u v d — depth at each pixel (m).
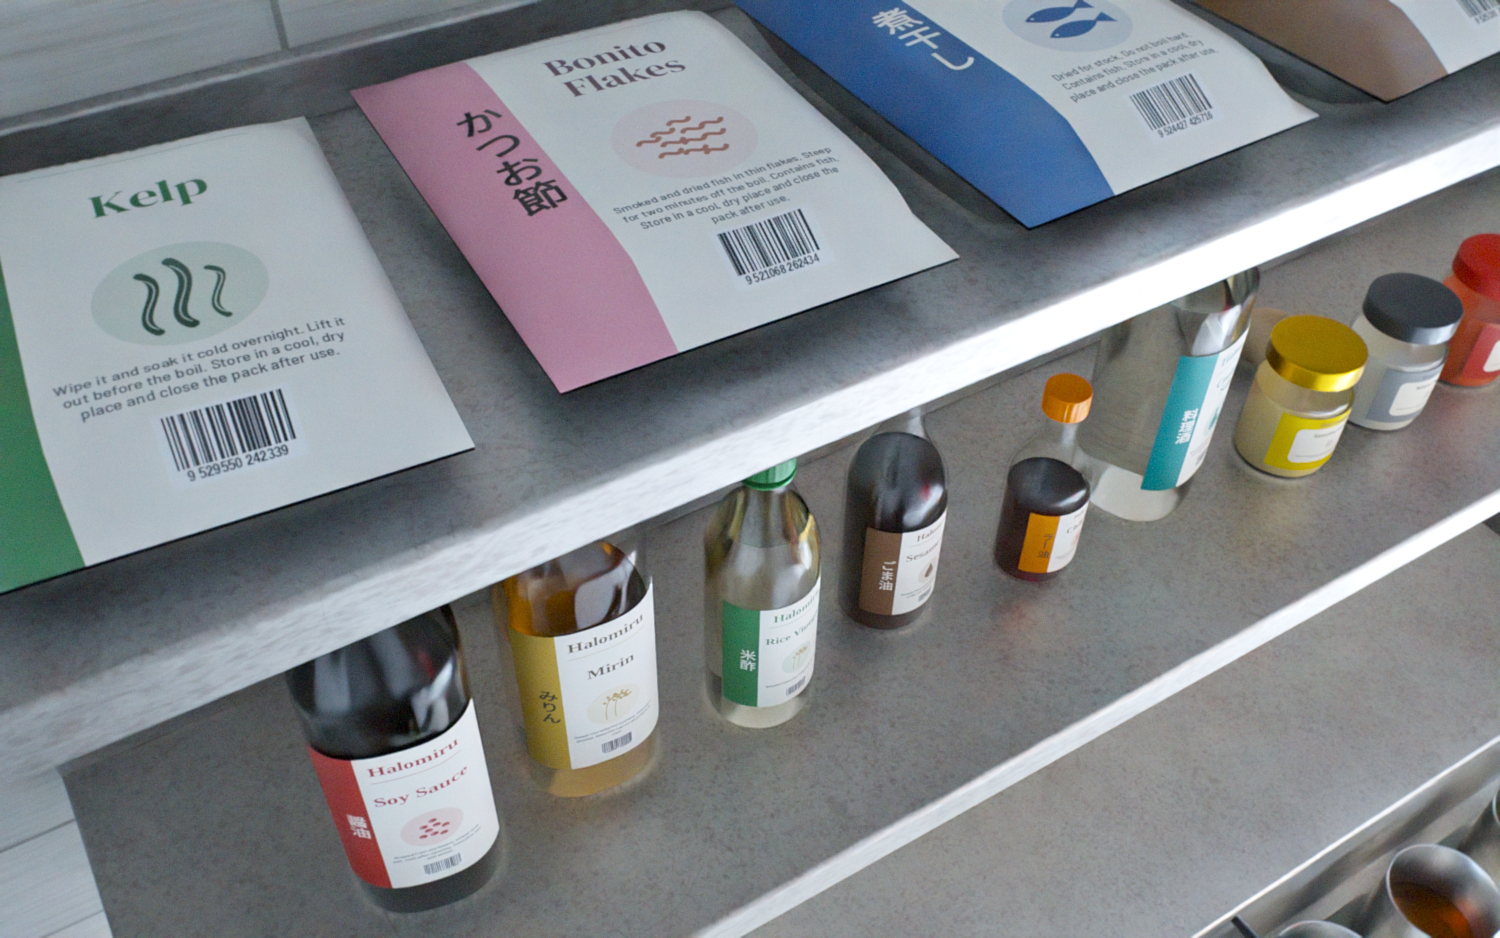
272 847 0.771
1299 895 1.367
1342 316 1.123
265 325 0.457
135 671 0.415
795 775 0.811
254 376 0.442
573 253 0.490
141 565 0.442
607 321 0.480
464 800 0.688
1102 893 1.262
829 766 0.815
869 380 0.516
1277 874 1.279
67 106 0.576
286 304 0.465
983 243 0.573
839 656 0.872
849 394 0.515
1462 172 0.660
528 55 0.586
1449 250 1.190
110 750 0.805
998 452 1.004
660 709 0.841
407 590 0.455
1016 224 0.564
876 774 0.812
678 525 0.947
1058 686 0.859
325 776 0.651
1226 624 0.897
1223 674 1.438
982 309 0.542
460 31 0.640
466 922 0.742
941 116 0.573
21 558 0.407
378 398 0.446
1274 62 0.658
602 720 0.745
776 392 0.506
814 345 0.525
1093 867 1.280
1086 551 0.938
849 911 1.244
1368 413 1.013
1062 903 1.254
